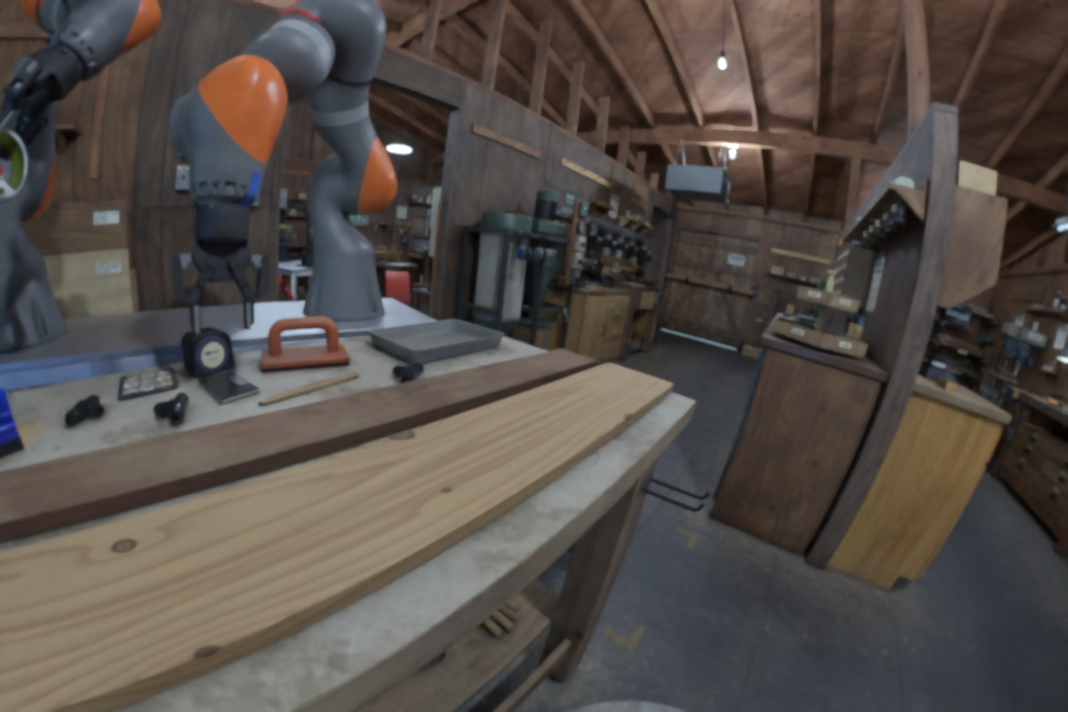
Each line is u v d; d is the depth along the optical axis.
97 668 0.073
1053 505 0.953
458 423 0.399
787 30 1.884
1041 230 1.687
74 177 0.802
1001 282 2.612
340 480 0.271
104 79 0.740
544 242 2.696
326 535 0.213
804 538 1.256
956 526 1.287
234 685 0.113
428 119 5.483
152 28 0.296
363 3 0.476
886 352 1.079
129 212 1.059
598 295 3.314
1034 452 1.313
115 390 0.338
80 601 0.095
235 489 0.229
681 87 3.177
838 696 0.630
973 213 0.689
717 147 4.030
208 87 0.282
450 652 0.651
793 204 4.537
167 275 1.288
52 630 0.072
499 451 0.354
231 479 0.257
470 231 2.740
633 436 0.458
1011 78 0.883
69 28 0.168
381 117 5.600
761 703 0.676
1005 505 1.375
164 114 1.028
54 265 0.729
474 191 2.646
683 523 1.513
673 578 1.194
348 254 0.858
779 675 0.753
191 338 0.408
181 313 0.766
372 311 0.953
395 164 6.283
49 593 0.086
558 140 3.186
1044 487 1.098
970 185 0.695
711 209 5.623
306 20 0.395
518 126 2.761
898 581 1.019
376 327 0.847
